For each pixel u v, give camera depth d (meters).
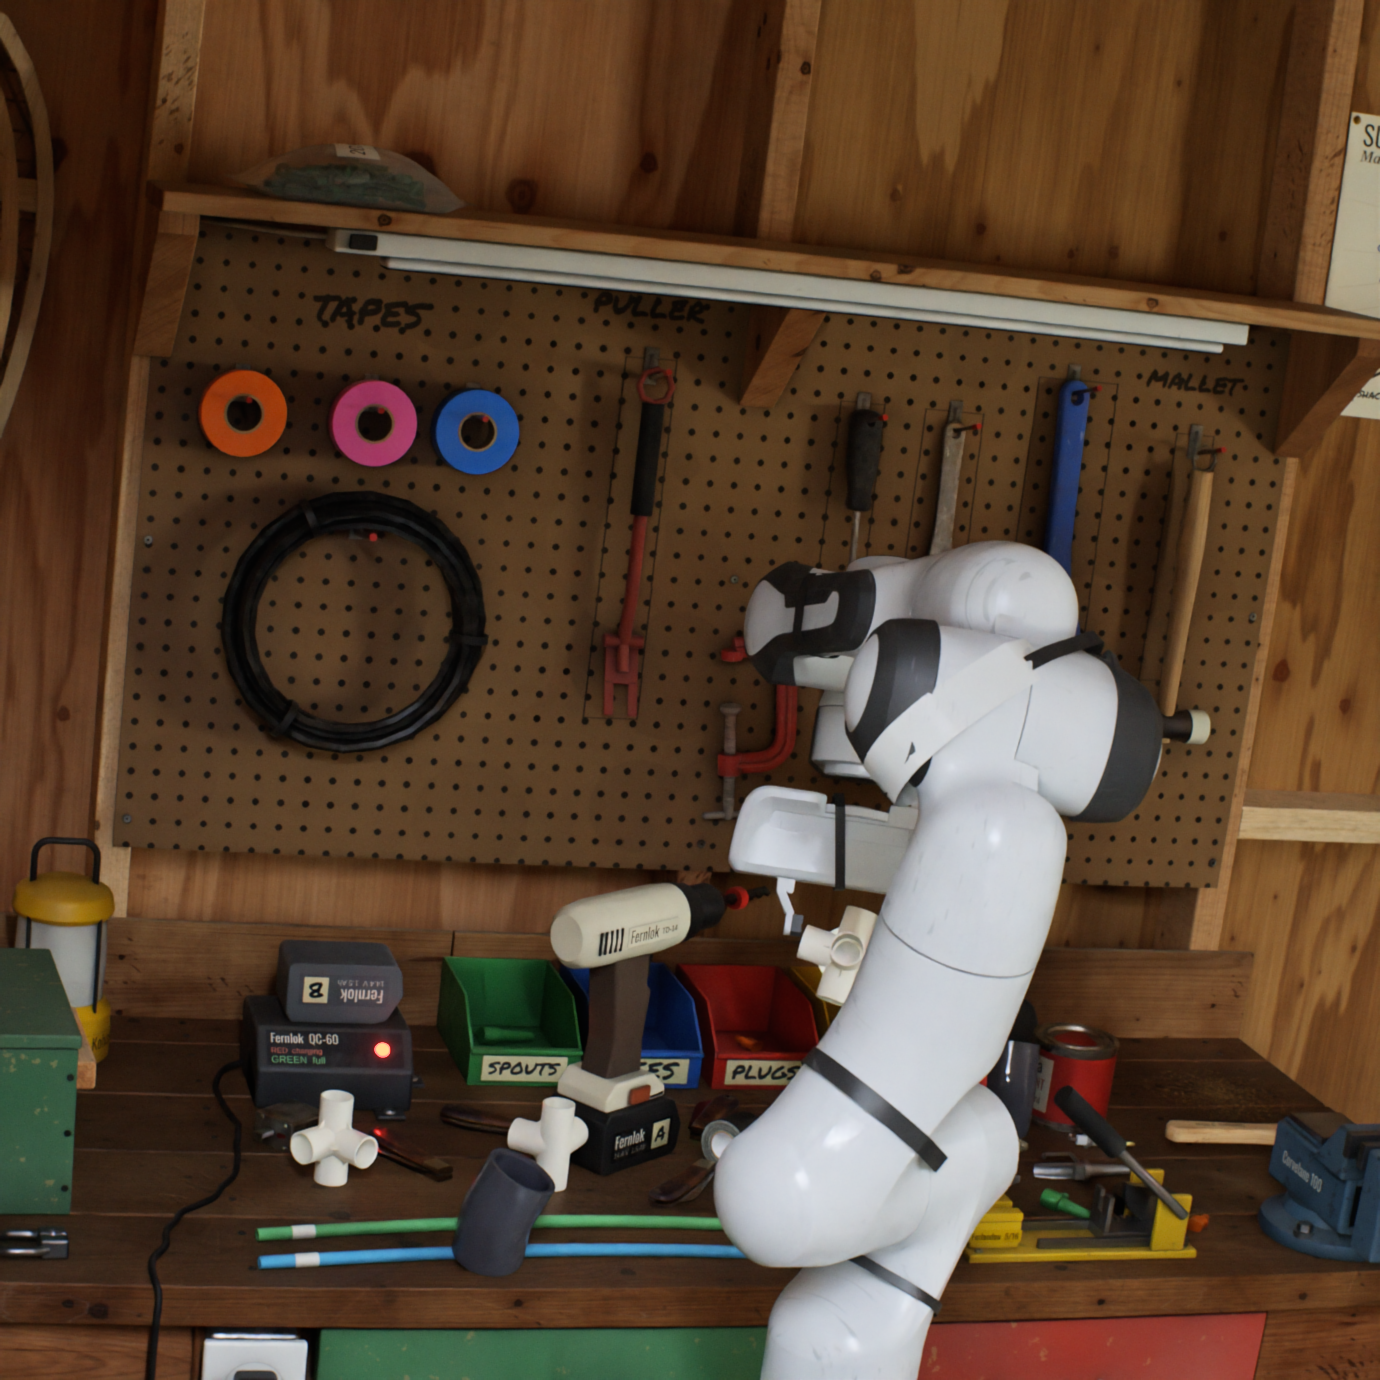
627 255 2.542
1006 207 2.908
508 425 2.672
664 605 2.805
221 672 2.695
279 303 2.627
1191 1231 2.515
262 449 2.608
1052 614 1.882
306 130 2.689
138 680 2.674
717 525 2.801
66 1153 2.232
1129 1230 2.448
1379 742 3.187
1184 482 2.934
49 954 2.397
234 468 2.652
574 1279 2.259
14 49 2.566
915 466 2.845
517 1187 2.209
